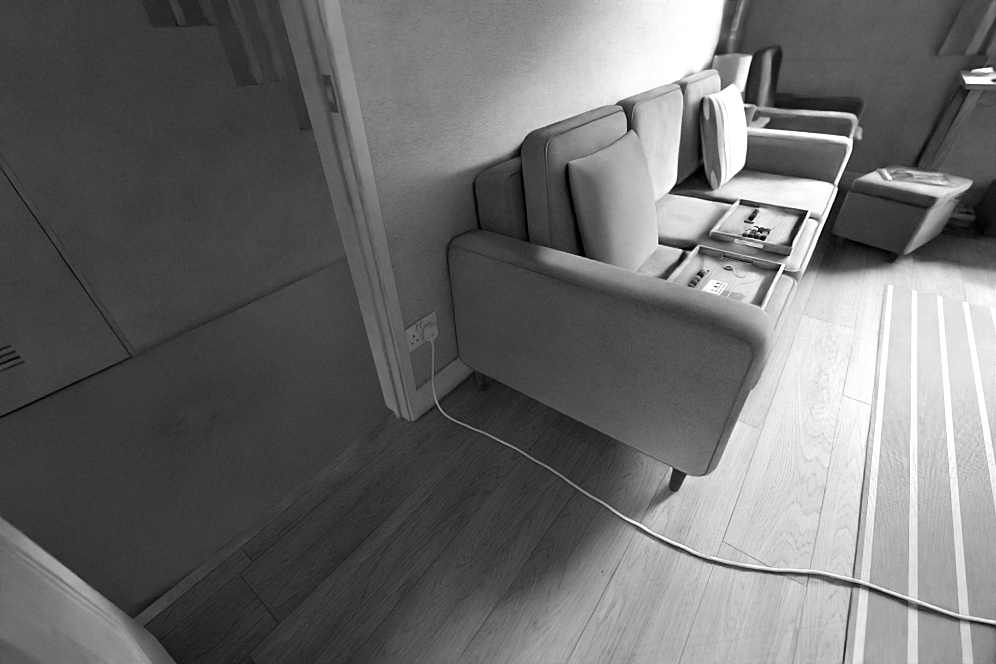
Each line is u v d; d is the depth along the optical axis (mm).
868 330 1824
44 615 521
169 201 1765
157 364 1805
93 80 1479
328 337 1918
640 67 1989
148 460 1405
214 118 1792
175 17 1605
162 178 1722
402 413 1505
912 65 2702
